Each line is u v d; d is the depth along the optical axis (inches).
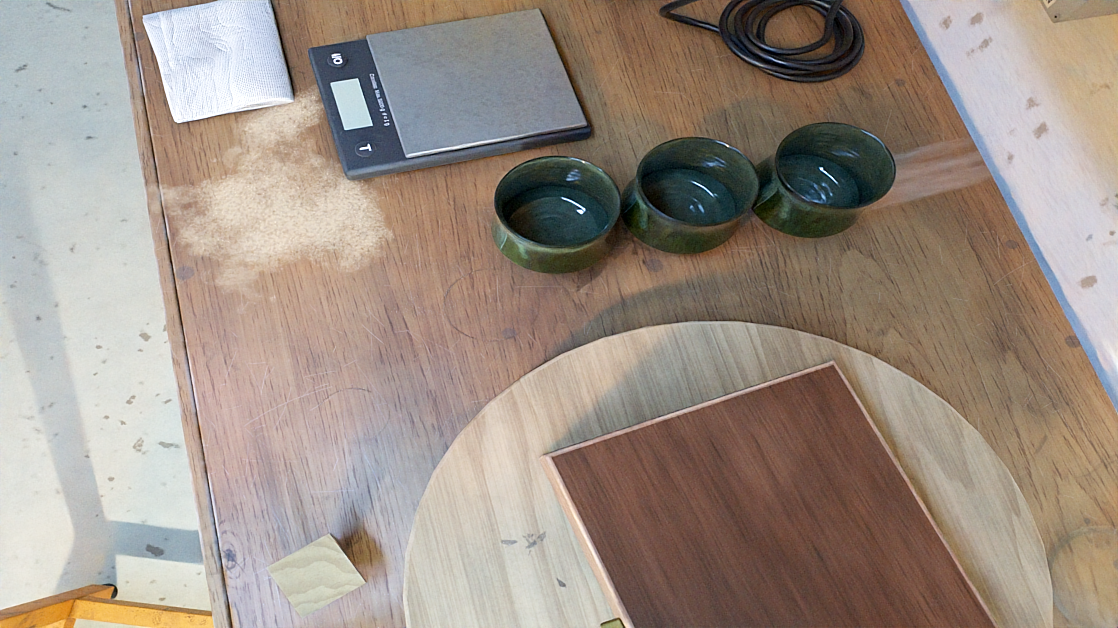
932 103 26.27
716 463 14.61
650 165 22.28
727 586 13.92
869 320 23.60
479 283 23.30
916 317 23.72
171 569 50.93
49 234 57.87
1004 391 23.11
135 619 45.10
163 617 45.21
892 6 27.49
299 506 20.97
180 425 53.93
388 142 23.70
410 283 23.18
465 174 24.44
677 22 26.76
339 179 24.15
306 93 25.06
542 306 23.17
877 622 13.86
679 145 21.92
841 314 23.62
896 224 24.71
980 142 26.81
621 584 13.83
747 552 14.12
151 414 54.06
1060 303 25.26
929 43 27.95
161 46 25.12
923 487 19.34
